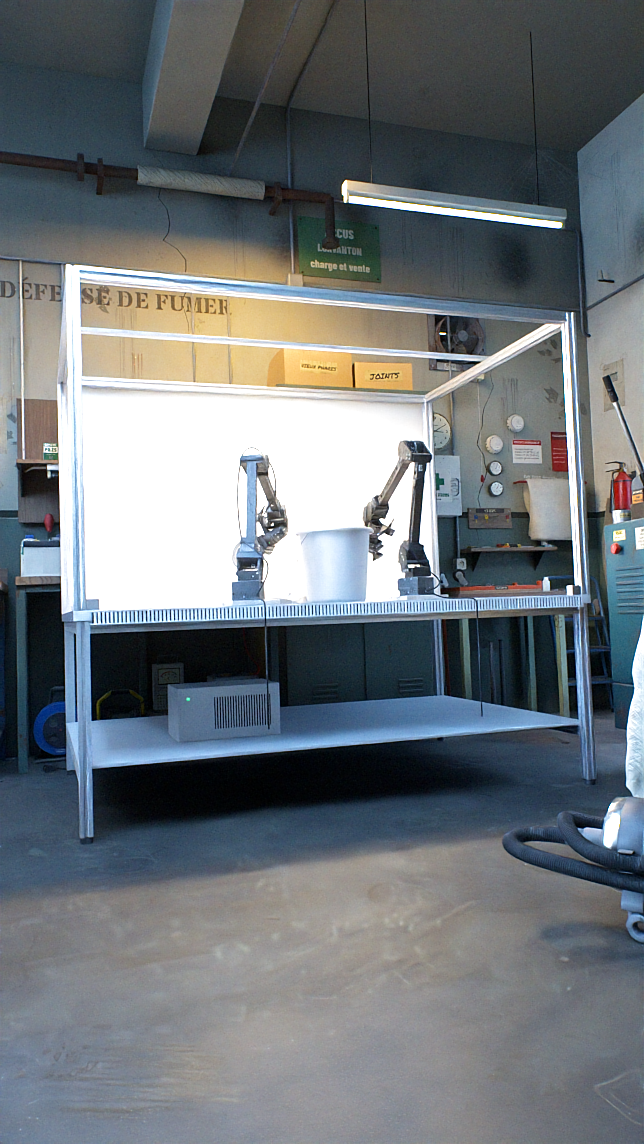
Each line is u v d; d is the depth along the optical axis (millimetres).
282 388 4198
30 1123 1161
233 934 1812
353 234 5090
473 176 5382
